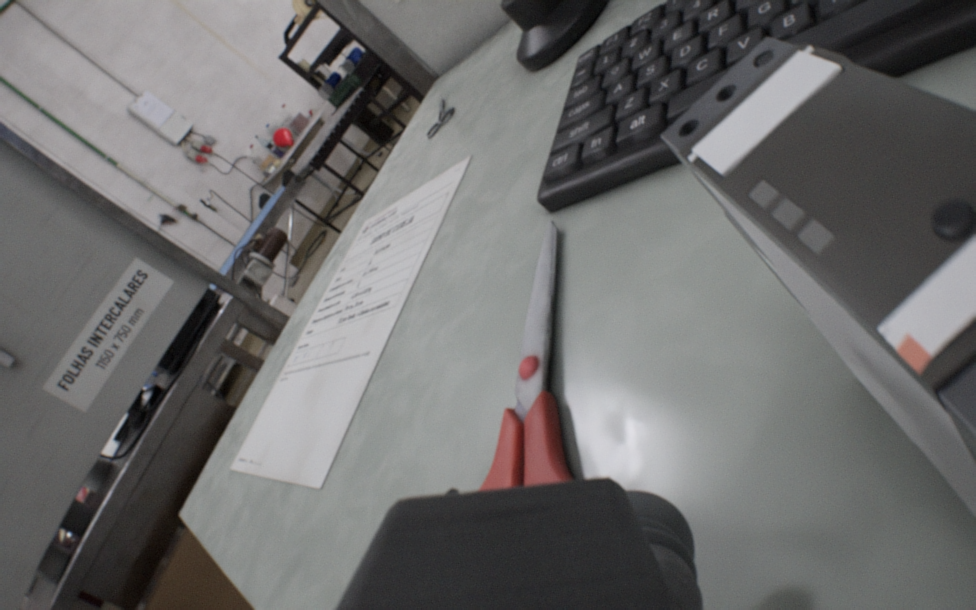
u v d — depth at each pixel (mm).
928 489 109
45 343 912
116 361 982
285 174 3463
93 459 917
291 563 294
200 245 4870
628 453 179
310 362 478
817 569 116
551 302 255
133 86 4914
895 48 177
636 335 209
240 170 5269
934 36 167
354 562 252
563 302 257
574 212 299
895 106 54
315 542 289
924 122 50
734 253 197
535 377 226
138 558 977
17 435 845
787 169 60
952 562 96
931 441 70
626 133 268
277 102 5845
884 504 114
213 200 5183
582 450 194
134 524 990
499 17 741
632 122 270
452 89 731
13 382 862
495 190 403
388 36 832
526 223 334
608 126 290
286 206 3426
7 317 880
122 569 952
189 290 1102
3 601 736
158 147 4954
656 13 317
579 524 56
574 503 61
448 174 510
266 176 5292
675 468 162
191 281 1108
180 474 1070
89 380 945
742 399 160
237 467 457
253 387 576
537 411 208
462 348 300
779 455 141
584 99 330
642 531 55
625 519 56
